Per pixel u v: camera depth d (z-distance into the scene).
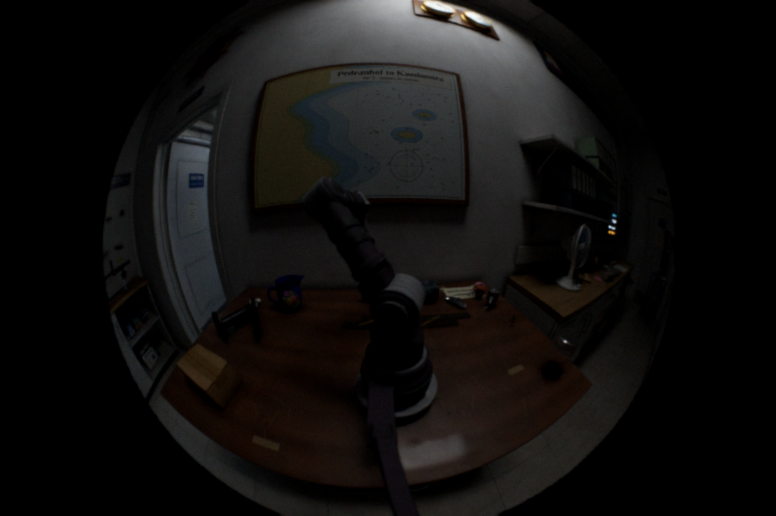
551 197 0.764
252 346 0.427
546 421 0.161
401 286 0.249
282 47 0.442
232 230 0.723
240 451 0.096
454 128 0.689
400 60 0.577
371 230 0.803
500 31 0.440
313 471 0.125
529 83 0.615
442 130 0.689
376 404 0.215
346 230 0.253
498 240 0.880
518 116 0.696
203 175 1.163
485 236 0.865
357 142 0.675
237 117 0.557
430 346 0.496
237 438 0.126
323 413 0.274
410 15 0.432
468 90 0.648
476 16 0.354
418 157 0.716
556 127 0.714
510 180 0.798
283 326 0.553
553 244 0.940
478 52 0.553
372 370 0.267
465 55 0.567
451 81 0.612
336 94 0.597
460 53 0.562
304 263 0.811
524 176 0.798
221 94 0.470
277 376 0.347
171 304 0.753
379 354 0.262
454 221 0.829
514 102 0.668
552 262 0.979
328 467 0.143
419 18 0.445
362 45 0.523
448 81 0.612
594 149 0.565
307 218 0.760
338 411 0.285
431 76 0.600
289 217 0.748
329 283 0.849
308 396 0.312
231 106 0.522
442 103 0.649
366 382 0.275
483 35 0.485
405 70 0.583
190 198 1.020
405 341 0.249
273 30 0.342
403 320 0.234
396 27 0.481
